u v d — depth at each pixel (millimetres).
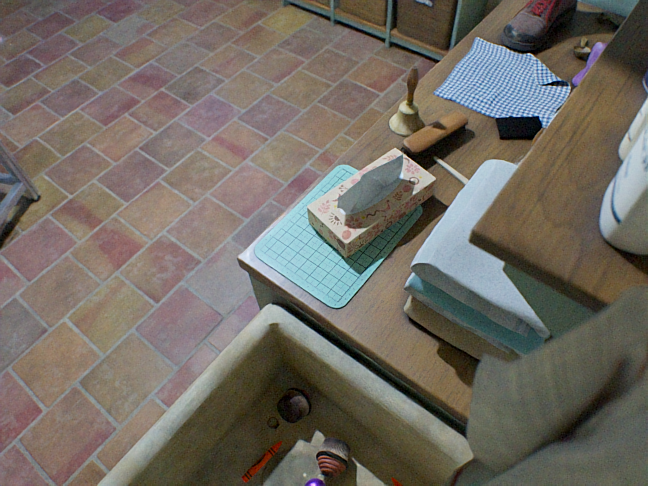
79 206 2241
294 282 924
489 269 728
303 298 906
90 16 3195
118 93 2706
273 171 2319
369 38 2915
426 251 754
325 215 946
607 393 325
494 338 780
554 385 323
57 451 1620
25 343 1853
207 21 3091
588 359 304
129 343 1840
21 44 3043
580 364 308
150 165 2373
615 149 549
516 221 496
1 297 1975
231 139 2455
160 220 2175
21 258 2083
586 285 450
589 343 301
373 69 2739
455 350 838
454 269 727
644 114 488
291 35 2962
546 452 305
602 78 622
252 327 920
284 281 929
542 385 329
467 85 1239
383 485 927
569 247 475
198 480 944
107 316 1909
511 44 1300
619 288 447
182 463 886
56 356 1819
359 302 898
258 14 3114
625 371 303
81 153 2442
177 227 2148
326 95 2624
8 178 2171
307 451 968
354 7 2814
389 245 964
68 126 2564
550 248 475
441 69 1281
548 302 500
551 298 493
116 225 2168
